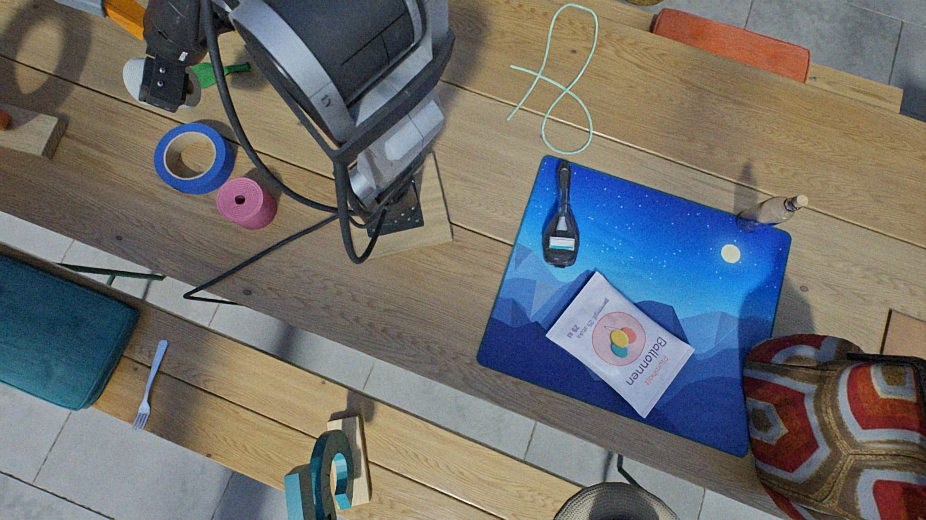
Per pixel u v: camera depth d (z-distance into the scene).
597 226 0.610
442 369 0.574
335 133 0.209
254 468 0.828
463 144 0.635
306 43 0.170
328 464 0.683
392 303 0.590
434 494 0.822
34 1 0.673
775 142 0.640
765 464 0.522
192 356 0.866
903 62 1.534
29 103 0.641
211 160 0.627
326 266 0.599
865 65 1.531
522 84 0.654
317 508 0.629
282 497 1.251
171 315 0.881
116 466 1.263
